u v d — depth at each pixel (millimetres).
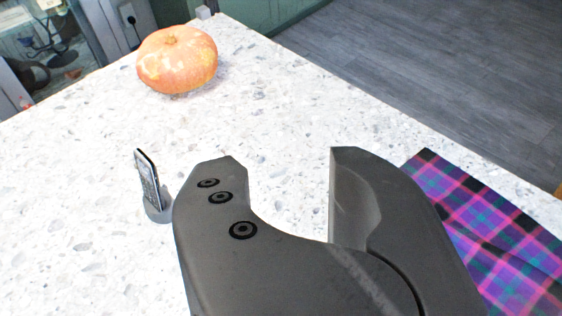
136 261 685
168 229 719
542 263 626
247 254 113
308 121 856
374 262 109
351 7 2645
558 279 609
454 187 724
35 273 686
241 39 1061
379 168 156
